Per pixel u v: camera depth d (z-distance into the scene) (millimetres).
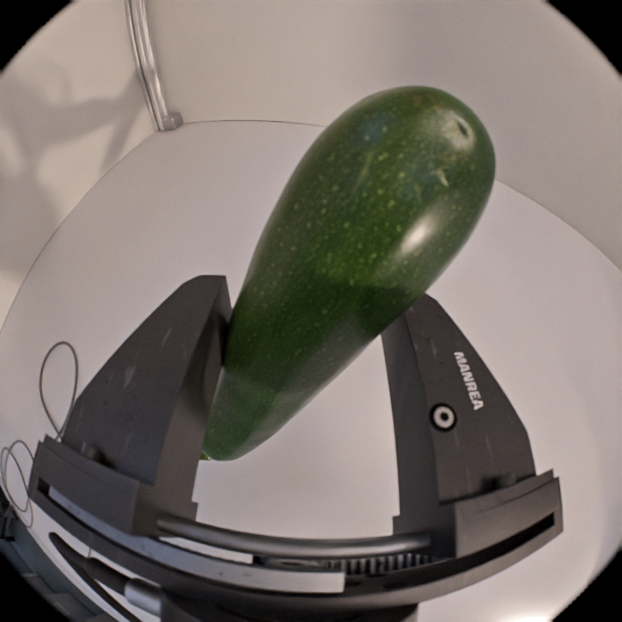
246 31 271
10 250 234
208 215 324
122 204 353
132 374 59
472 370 66
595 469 142
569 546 89
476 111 300
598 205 269
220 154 404
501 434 51
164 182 372
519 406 208
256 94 414
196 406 68
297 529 167
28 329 243
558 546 100
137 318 254
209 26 254
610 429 164
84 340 240
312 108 422
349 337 68
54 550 88
